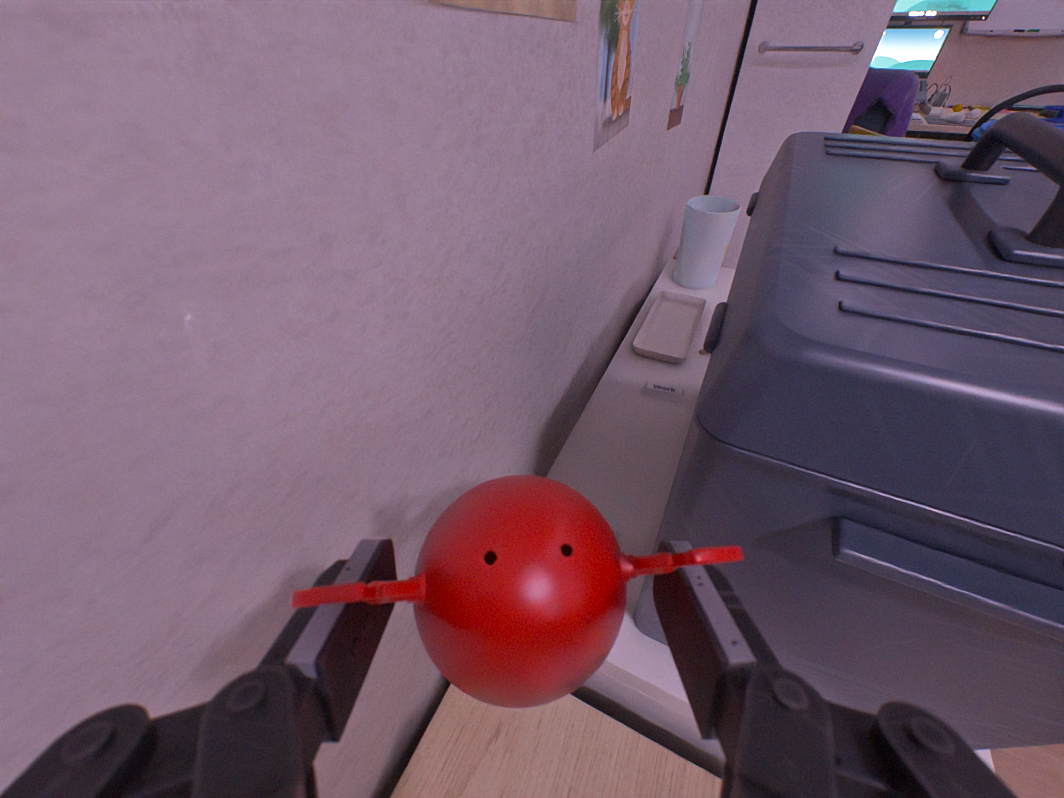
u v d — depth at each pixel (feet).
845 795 0.203
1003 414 0.361
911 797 0.187
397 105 0.507
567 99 0.905
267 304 0.433
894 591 0.556
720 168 3.842
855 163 0.874
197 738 0.205
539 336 1.173
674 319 2.234
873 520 0.489
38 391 0.299
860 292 0.481
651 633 1.067
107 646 0.390
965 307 0.454
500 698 0.298
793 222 0.641
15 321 0.279
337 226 0.481
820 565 0.587
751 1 3.123
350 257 0.510
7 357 0.280
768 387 0.439
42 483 0.315
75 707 0.380
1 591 0.312
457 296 0.745
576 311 1.420
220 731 0.194
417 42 0.506
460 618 0.270
